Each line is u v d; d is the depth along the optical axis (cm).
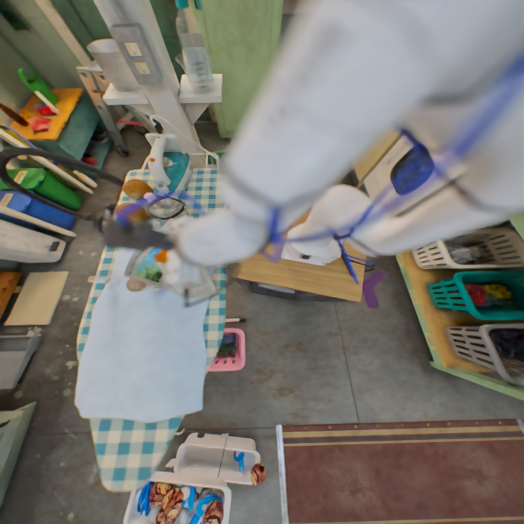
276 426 106.2
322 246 45.7
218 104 163.8
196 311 48.9
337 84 8.0
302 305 132.7
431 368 117.1
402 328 126.4
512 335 104.1
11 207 123.3
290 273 52.0
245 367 117.8
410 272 130.3
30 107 152.8
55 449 102.8
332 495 95.0
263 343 123.2
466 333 101.2
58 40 146.0
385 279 139.9
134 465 37.4
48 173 140.6
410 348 121.6
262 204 13.3
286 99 9.1
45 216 137.6
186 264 26.0
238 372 116.8
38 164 143.4
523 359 97.6
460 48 7.2
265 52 130.8
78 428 106.4
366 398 111.2
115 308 49.4
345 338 124.1
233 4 109.4
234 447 96.5
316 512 92.6
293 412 108.7
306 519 91.7
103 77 122.2
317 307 132.1
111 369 43.9
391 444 102.6
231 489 96.3
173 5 130.4
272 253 54.4
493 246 122.2
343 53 7.4
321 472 98.3
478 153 12.1
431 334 116.1
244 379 115.3
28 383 115.1
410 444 102.5
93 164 181.5
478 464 99.2
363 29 6.8
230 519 92.2
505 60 9.4
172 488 74.8
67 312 131.7
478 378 92.0
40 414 109.0
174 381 42.9
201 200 63.5
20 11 131.3
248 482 90.2
